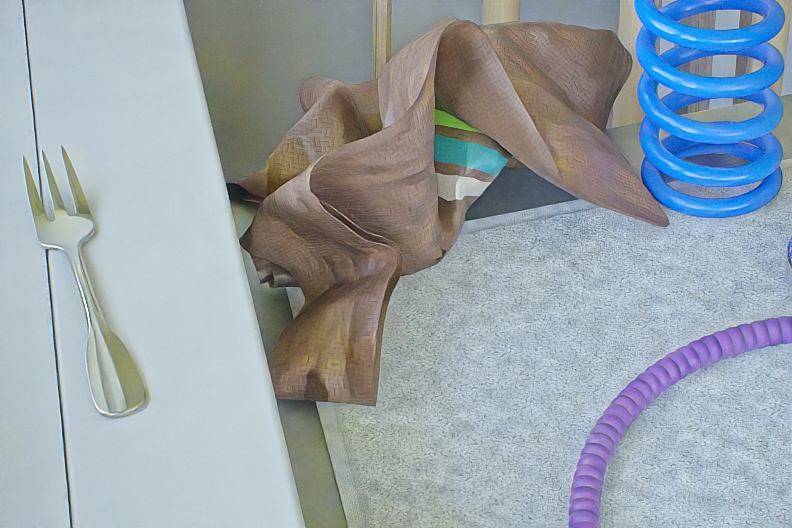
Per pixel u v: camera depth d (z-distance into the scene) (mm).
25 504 660
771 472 775
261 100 1596
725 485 771
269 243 858
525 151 865
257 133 1620
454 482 784
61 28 926
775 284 872
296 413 831
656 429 801
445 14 1579
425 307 878
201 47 1544
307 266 867
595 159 890
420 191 840
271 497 654
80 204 796
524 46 925
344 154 803
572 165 875
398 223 854
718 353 823
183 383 706
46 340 732
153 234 783
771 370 825
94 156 833
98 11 937
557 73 944
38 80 888
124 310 744
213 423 687
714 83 861
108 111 862
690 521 757
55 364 720
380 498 779
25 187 817
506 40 910
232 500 654
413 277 896
